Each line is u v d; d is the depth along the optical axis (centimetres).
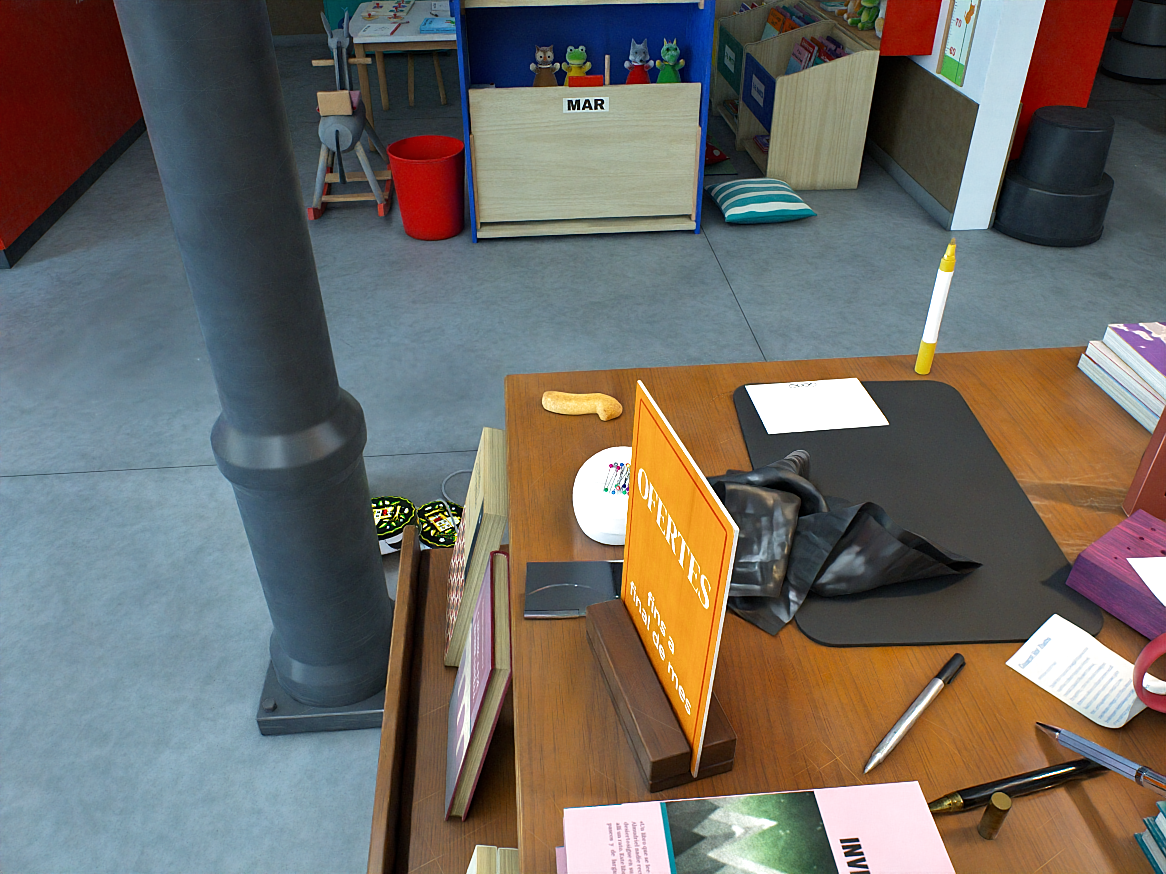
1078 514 81.0
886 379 99.4
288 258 122.1
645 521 60.5
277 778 158.6
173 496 221.7
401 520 198.0
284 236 120.4
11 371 269.5
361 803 154.7
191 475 228.4
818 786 59.2
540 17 335.6
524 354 275.7
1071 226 333.5
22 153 335.9
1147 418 91.4
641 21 339.5
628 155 330.7
